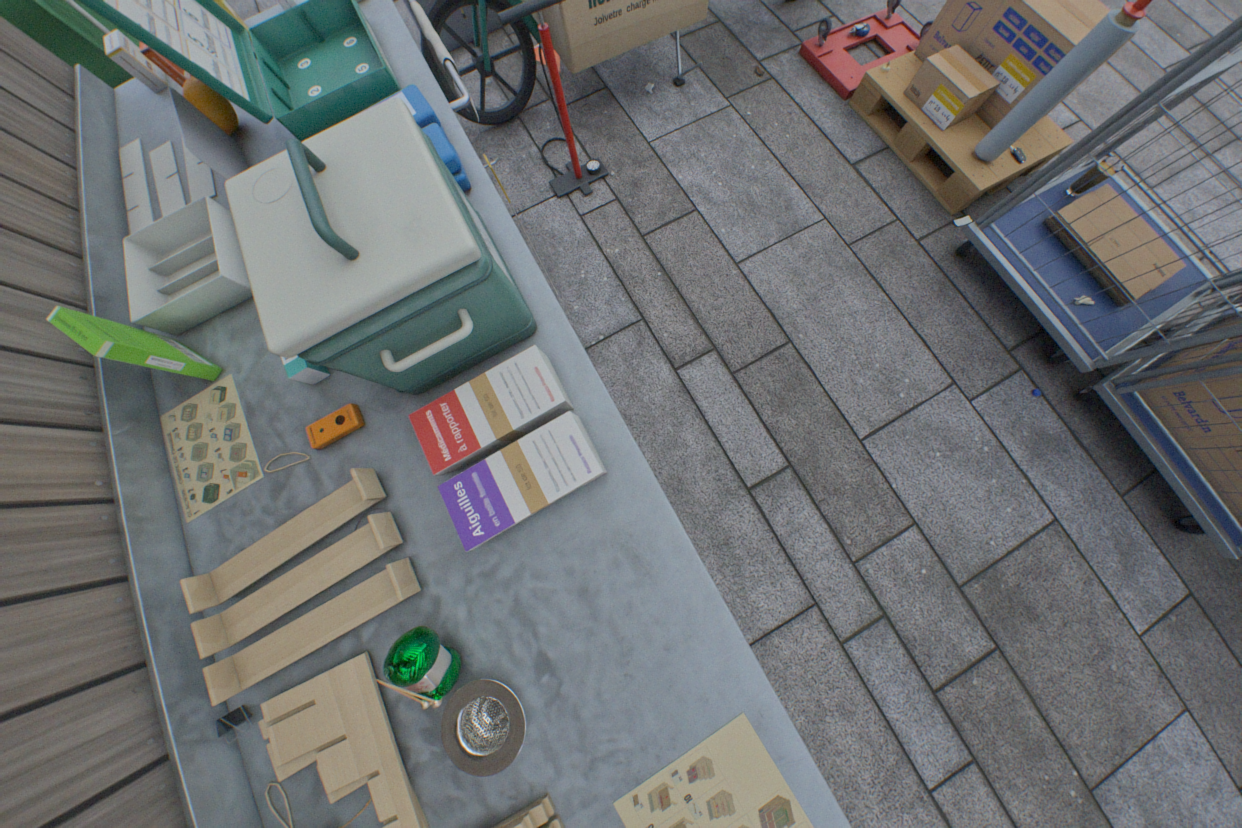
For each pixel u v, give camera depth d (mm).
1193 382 952
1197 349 1062
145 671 390
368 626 450
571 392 509
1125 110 803
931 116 1357
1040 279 1131
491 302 410
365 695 422
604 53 1311
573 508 474
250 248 332
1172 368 956
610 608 447
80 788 304
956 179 1346
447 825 401
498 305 421
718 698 422
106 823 308
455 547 468
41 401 410
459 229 328
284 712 420
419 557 466
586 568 458
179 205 603
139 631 399
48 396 419
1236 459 939
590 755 413
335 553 455
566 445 432
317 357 343
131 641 391
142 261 542
